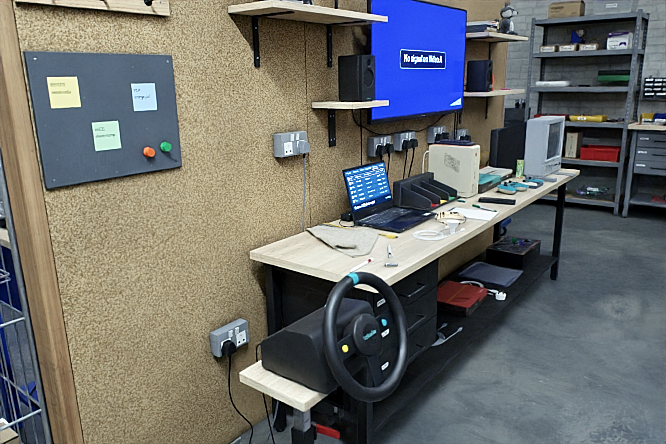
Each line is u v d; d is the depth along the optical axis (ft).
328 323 3.435
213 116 5.751
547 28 18.524
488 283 10.213
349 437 6.753
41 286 4.544
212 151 5.808
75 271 4.765
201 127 5.645
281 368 3.859
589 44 16.844
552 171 10.788
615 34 16.455
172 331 5.723
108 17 4.675
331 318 3.451
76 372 4.911
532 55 17.642
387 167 8.759
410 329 6.082
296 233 7.143
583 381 7.887
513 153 10.692
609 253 13.486
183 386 5.955
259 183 6.453
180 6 5.234
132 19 4.856
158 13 4.991
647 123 15.988
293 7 5.521
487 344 9.028
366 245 6.377
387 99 7.901
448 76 9.373
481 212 7.761
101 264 4.956
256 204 6.463
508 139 10.733
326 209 7.598
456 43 9.438
